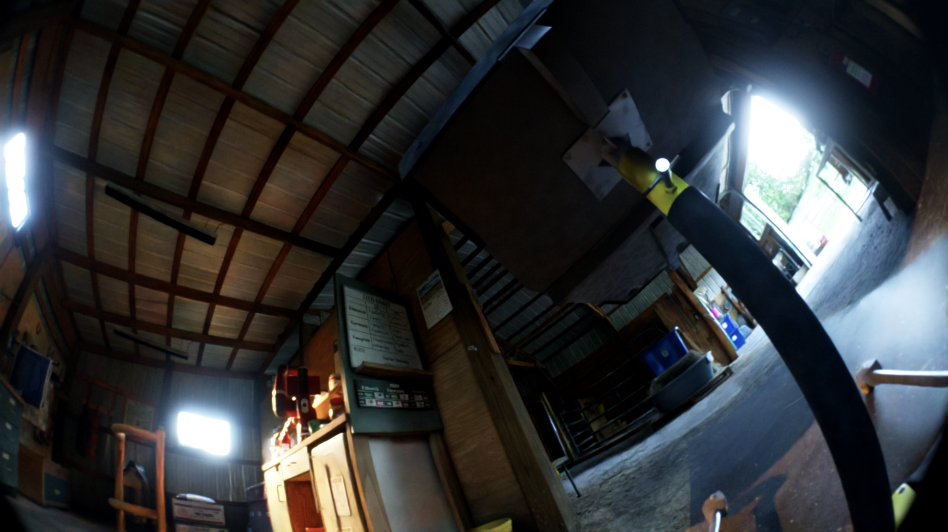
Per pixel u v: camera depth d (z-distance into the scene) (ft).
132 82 3.220
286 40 4.993
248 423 12.040
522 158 1.065
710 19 3.636
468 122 0.897
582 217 1.432
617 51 0.827
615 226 1.587
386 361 5.136
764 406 2.523
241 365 13.644
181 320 9.205
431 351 5.935
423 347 6.131
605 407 22.559
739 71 3.243
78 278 4.718
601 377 23.971
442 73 7.493
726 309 17.740
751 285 0.586
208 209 6.677
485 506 3.794
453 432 4.823
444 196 1.076
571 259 1.673
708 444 3.146
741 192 15.241
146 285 6.629
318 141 6.906
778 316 0.495
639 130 1.116
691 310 12.597
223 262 8.462
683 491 2.198
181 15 3.020
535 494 3.421
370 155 8.594
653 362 10.783
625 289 2.351
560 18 0.706
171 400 9.183
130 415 6.576
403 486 3.758
